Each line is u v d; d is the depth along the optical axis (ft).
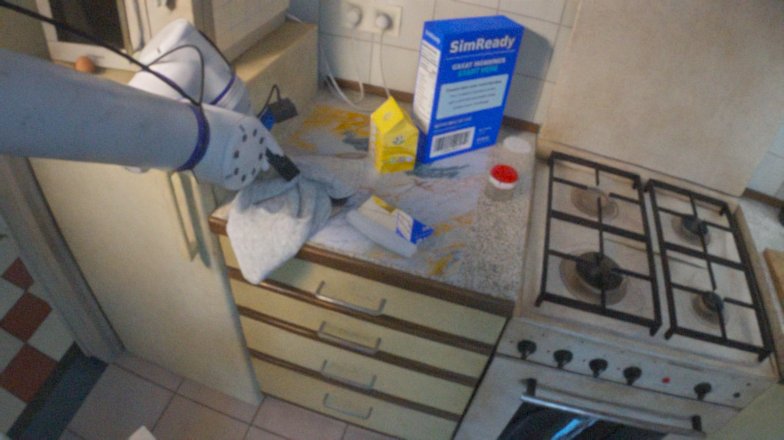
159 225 3.145
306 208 2.927
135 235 3.333
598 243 3.311
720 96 3.163
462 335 3.079
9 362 4.838
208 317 3.799
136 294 3.979
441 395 3.678
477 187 3.406
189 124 1.686
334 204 3.074
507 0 3.407
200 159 1.822
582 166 3.925
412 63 3.985
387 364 3.582
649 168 3.767
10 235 3.673
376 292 3.032
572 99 3.599
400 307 3.064
